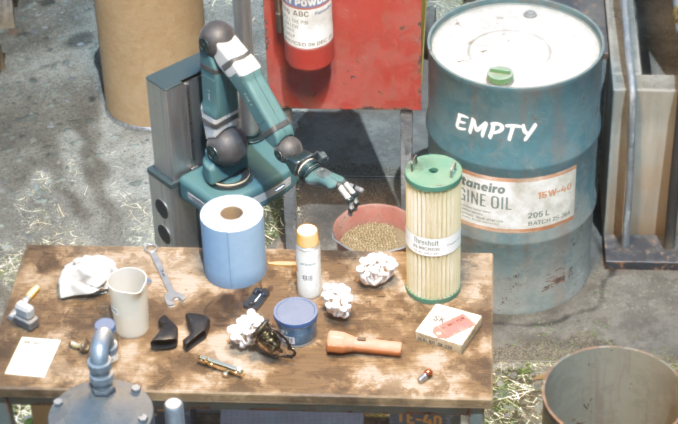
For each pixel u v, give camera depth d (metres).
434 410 4.825
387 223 6.460
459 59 6.026
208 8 8.051
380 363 4.878
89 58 7.748
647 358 5.244
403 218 6.410
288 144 5.105
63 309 5.085
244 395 4.802
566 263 6.312
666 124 6.375
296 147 5.111
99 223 6.836
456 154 6.070
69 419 2.576
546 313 6.360
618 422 5.420
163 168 5.450
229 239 5.040
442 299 5.057
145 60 7.119
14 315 5.017
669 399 5.242
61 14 8.039
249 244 5.069
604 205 6.631
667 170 6.483
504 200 6.091
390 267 5.077
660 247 6.578
